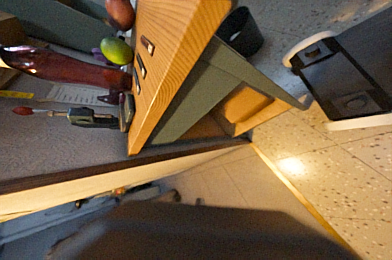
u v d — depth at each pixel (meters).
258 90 0.609
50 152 0.299
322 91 0.478
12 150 0.270
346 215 0.536
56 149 0.310
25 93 0.350
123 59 0.256
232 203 1.026
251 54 0.875
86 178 0.300
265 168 0.813
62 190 0.347
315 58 0.481
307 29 0.645
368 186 0.491
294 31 0.690
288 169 0.709
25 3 0.519
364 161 0.499
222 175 1.117
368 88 0.393
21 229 2.155
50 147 0.307
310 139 0.633
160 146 0.427
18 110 0.230
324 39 0.467
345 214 0.538
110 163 0.337
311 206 0.627
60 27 0.617
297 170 0.675
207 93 0.220
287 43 0.717
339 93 0.442
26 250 2.399
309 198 0.634
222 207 0.058
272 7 0.784
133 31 0.289
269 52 0.797
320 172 0.602
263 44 0.828
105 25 0.662
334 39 0.460
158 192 2.392
